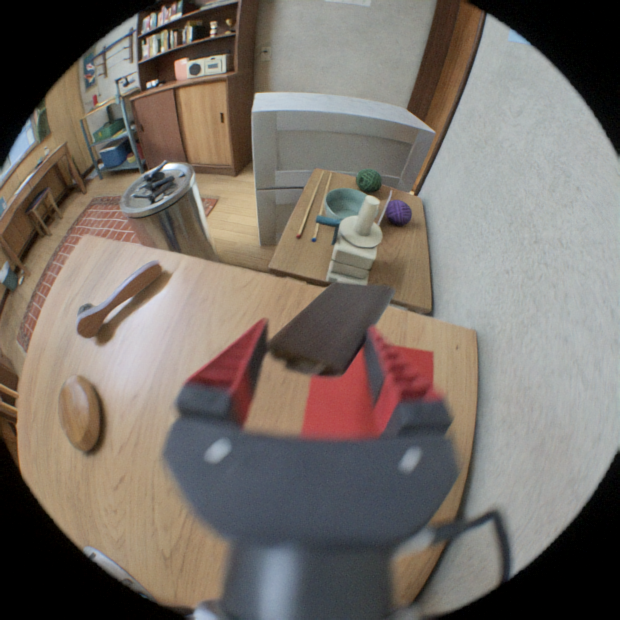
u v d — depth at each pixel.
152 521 0.145
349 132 0.767
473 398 0.265
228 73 0.925
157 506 0.160
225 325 0.282
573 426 0.095
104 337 0.249
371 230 0.443
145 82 0.906
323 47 0.877
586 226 0.116
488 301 0.322
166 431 0.212
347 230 0.435
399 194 0.696
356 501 0.050
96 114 1.160
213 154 1.463
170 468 0.054
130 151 1.588
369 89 1.118
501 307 0.285
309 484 0.056
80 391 0.188
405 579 0.127
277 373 0.263
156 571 0.091
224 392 0.090
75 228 1.274
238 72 0.943
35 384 0.175
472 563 0.094
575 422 0.095
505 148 0.269
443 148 0.579
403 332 0.302
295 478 0.057
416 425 0.081
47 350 0.212
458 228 0.466
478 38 0.181
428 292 0.521
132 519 0.136
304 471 0.060
